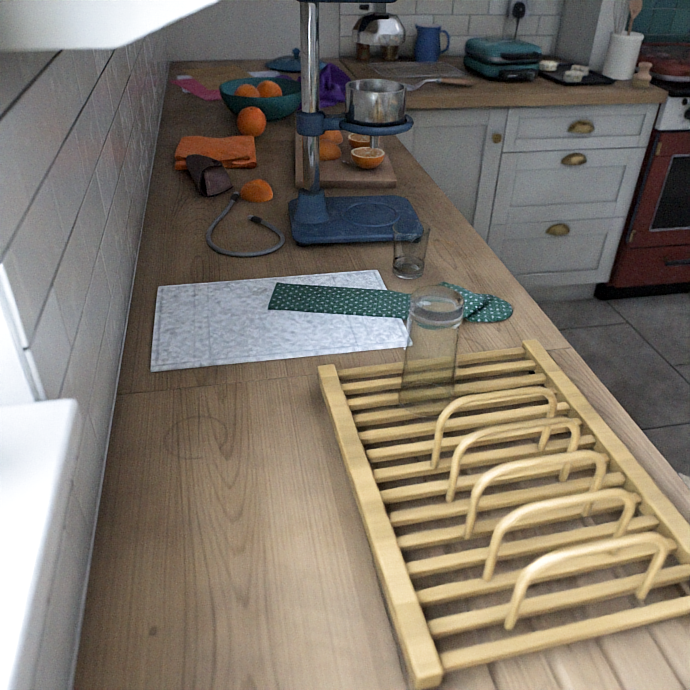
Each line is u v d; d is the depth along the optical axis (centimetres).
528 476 65.8
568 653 52.6
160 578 57.6
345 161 144.3
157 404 77.4
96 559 59.1
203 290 99.2
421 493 63.3
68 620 51.0
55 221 59.1
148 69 158.1
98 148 83.2
